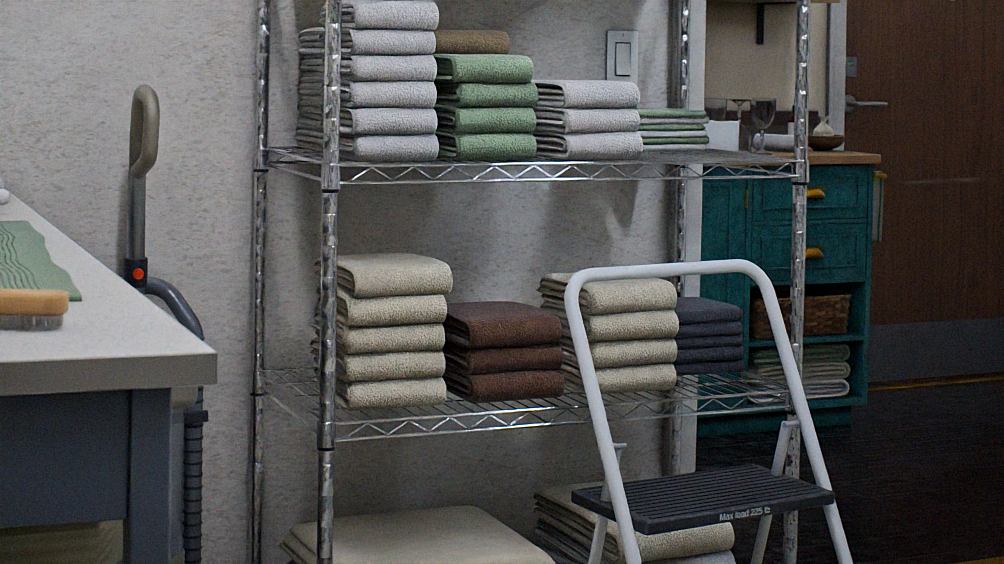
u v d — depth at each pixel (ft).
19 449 4.417
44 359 4.350
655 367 9.154
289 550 9.331
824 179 16.191
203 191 9.580
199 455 9.228
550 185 10.386
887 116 18.396
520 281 10.319
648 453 10.667
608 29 10.519
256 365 9.563
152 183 9.471
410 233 10.049
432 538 9.192
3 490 4.403
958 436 15.996
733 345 9.737
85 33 9.320
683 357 9.593
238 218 9.658
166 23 9.488
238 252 9.660
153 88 9.466
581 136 8.894
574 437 10.471
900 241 18.485
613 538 9.150
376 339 8.534
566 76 10.416
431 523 9.466
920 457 15.138
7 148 9.170
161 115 9.485
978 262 18.892
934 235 18.656
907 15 18.478
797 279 9.293
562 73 10.406
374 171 9.960
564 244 10.427
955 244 18.767
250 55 9.672
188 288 9.555
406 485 10.061
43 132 9.242
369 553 8.926
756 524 12.912
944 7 18.665
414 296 8.634
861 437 15.930
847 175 16.274
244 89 9.661
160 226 9.491
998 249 18.995
